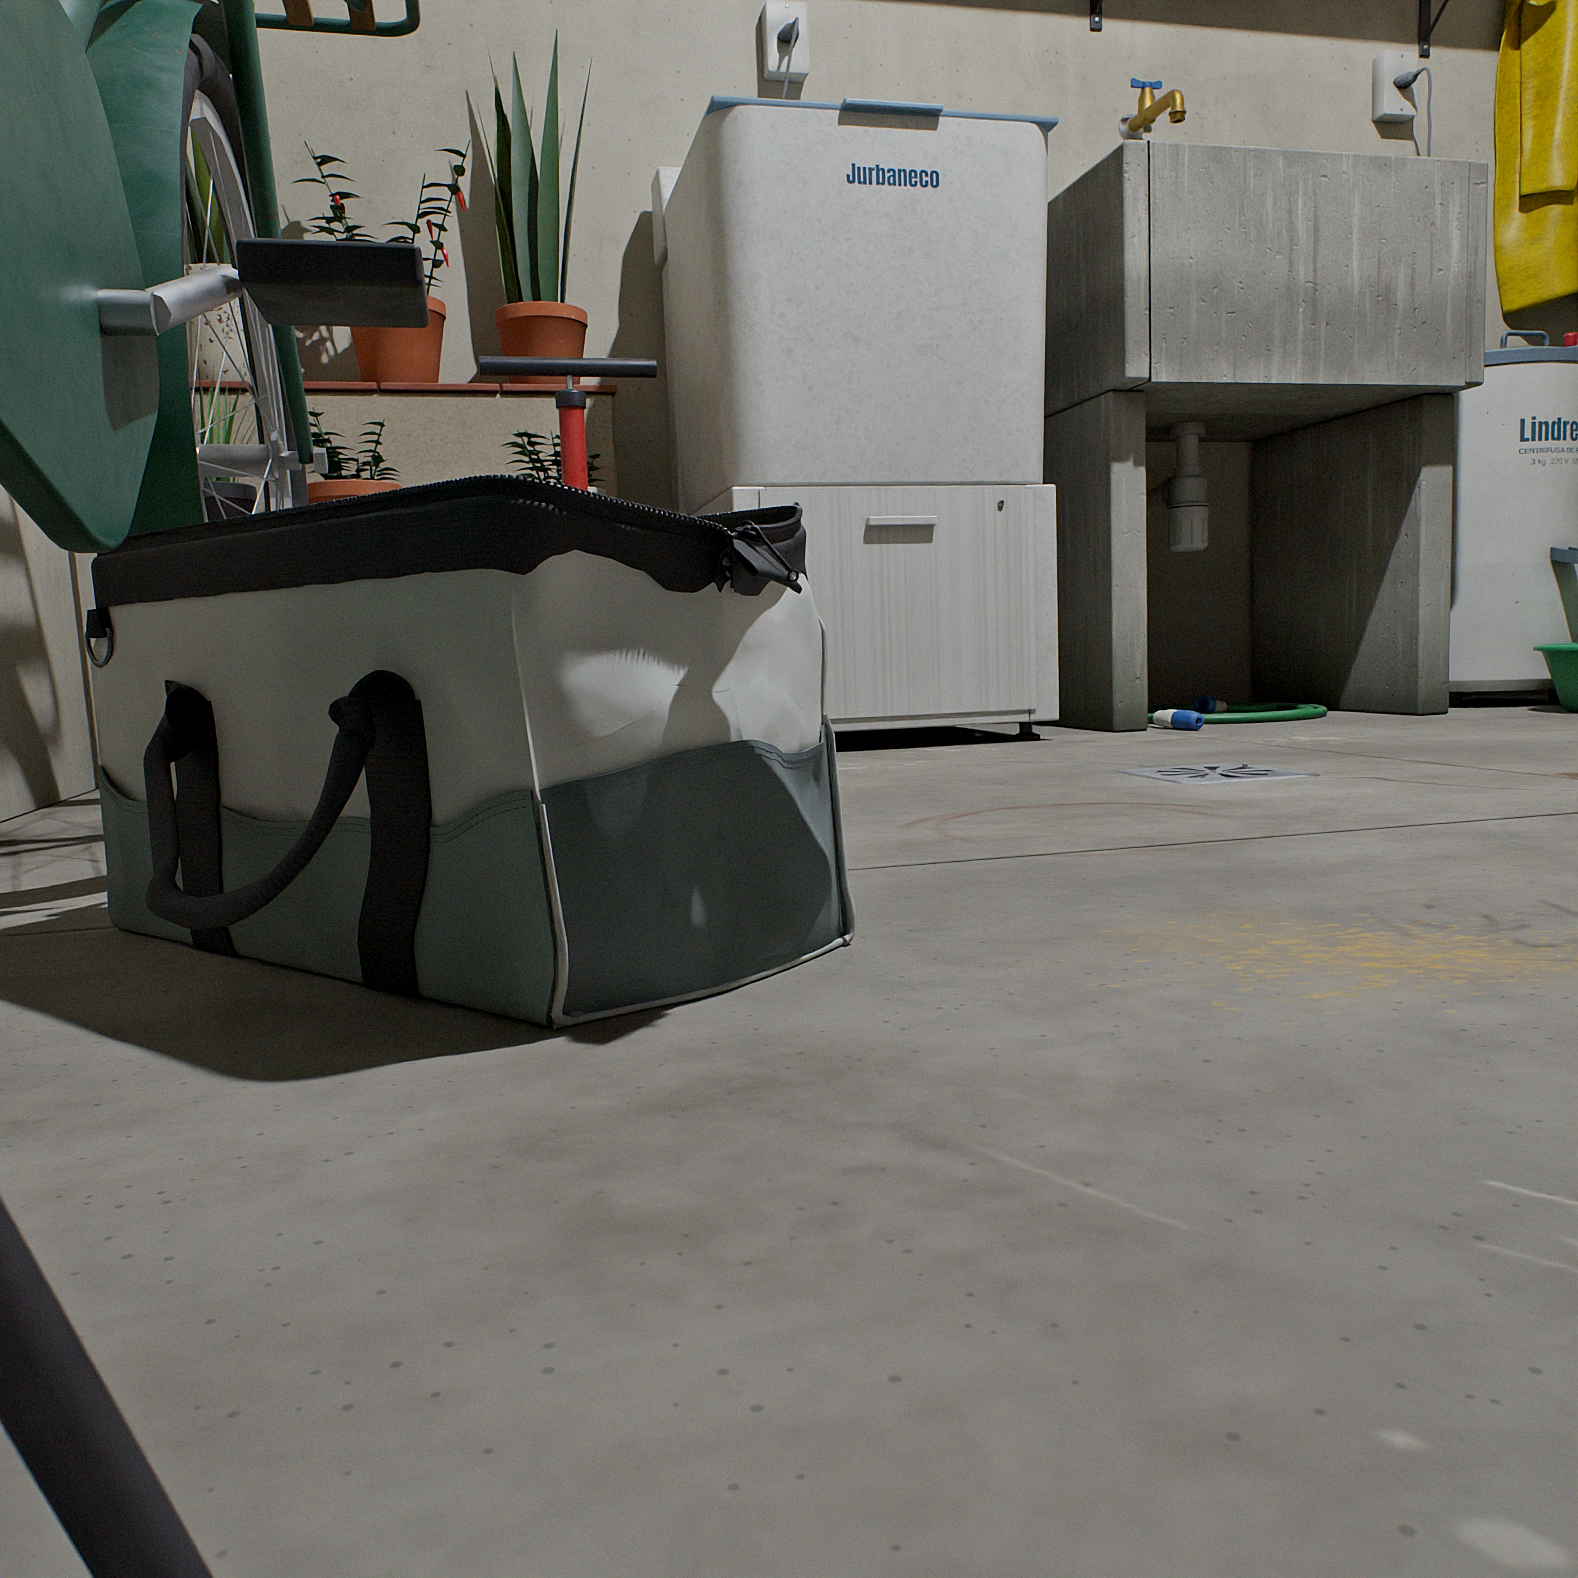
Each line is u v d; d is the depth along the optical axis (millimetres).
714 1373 274
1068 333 2073
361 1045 518
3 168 413
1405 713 2175
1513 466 2216
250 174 997
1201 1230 331
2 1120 446
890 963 619
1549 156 2563
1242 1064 457
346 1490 240
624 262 2258
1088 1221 339
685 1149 398
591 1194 367
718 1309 300
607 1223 348
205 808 667
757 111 1710
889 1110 424
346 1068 489
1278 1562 212
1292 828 991
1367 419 2222
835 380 1777
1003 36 2378
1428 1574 209
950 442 1826
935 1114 419
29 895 898
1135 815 1094
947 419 1821
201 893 681
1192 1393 260
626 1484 238
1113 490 1978
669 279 2115
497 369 1758
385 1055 503
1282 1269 310
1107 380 1958
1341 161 1949
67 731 1594
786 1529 225
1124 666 2009
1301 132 2536
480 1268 325
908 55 2340
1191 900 739
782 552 603
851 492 1798
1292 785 1263
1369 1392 259
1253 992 547
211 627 647
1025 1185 362
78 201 495
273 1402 269
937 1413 257
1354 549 2274
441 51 2156
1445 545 2124
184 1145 416
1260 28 2495
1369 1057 459
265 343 1332
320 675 595
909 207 1773
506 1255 331
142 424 572
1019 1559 215
